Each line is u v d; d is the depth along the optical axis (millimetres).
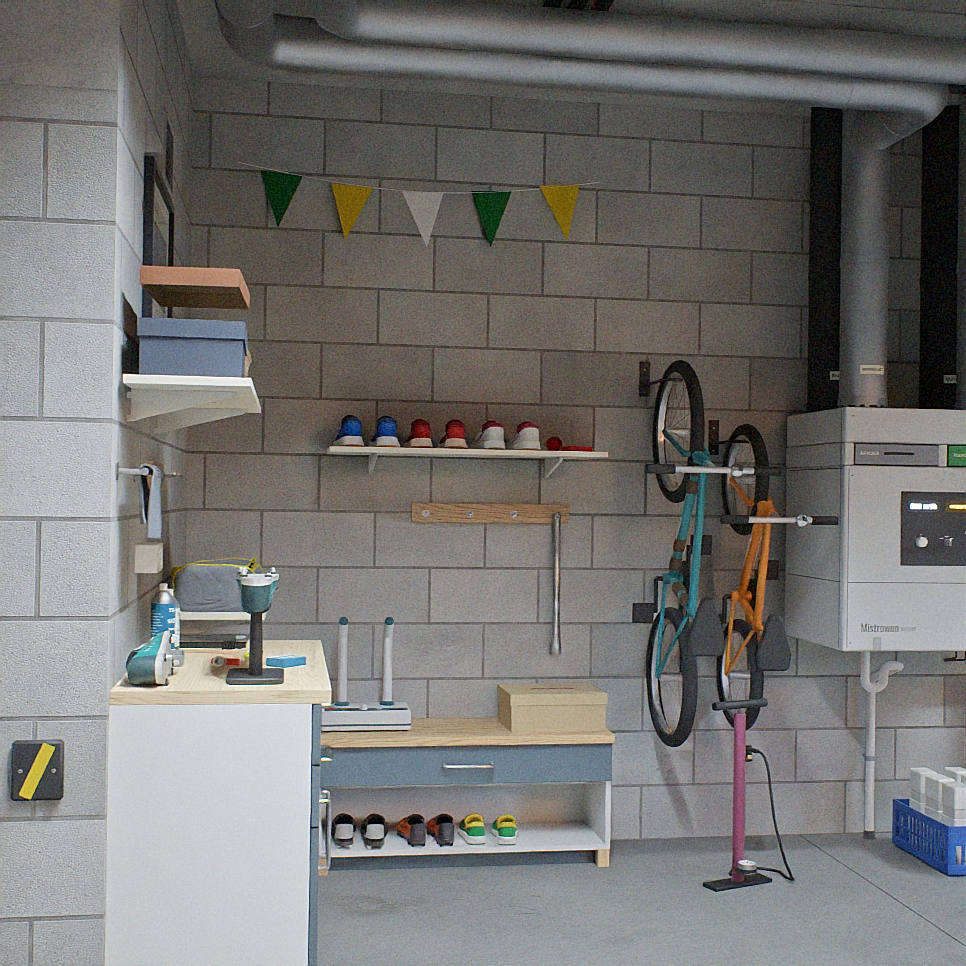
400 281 4531
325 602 4482
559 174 4624
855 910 3882
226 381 2629
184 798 2590
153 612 3064
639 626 4660
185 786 2591
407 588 4527
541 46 3422
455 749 4205
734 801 4121
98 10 2541
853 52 3530
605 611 4640
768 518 4145
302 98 4481
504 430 4586
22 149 2521
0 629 2508
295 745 2626
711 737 4700
